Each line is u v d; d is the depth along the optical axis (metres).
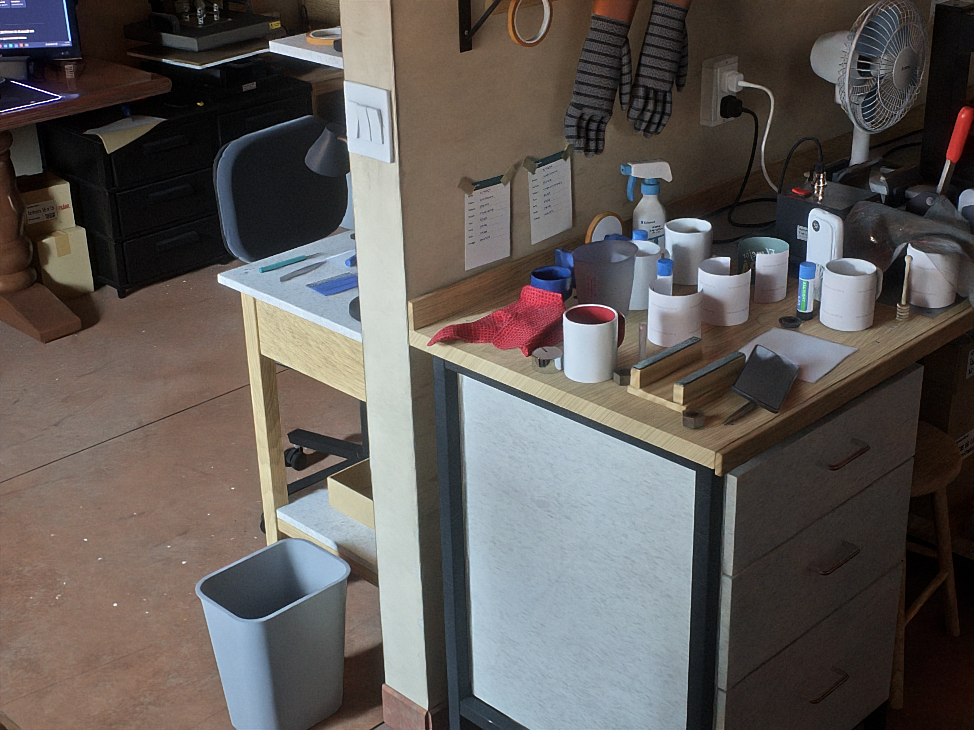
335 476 3.069
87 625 3.167
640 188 2.752
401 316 2.417
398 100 2.263
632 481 2.220
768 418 2.092
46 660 3.056
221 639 2.721
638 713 2.382
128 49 5.090
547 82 2.490
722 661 2.205
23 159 5.131
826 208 2.523
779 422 2.084
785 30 2.939
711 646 2.187
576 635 2.434
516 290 2.554
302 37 2.542
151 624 3.164
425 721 2.743
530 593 2.488
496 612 2.575
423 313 2.410
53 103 4.197
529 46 2.355
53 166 4.929
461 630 2.637
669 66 2.603
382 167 2.331
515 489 2.428
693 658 2.198
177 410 4.099
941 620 3.104
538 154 2.525
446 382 2.423
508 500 2.451
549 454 2.338
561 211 2.606
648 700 2.354
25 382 4.291
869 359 2.262
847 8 3.075
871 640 2.538
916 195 2.609
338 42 2.422
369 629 3.127
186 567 3.366
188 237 4.931
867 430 2.307
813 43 3.023
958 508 3.230
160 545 3.455
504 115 2.438
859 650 2.515
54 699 2.937
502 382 2.283
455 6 2.292
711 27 2.767
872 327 2.372
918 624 3.093
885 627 2.564
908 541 3.023
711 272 2.441
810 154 3.101
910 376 2.360
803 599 2.315
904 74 2.826
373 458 2.604
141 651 3.076
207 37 4.871
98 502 3.646
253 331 2.911
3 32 4.498
